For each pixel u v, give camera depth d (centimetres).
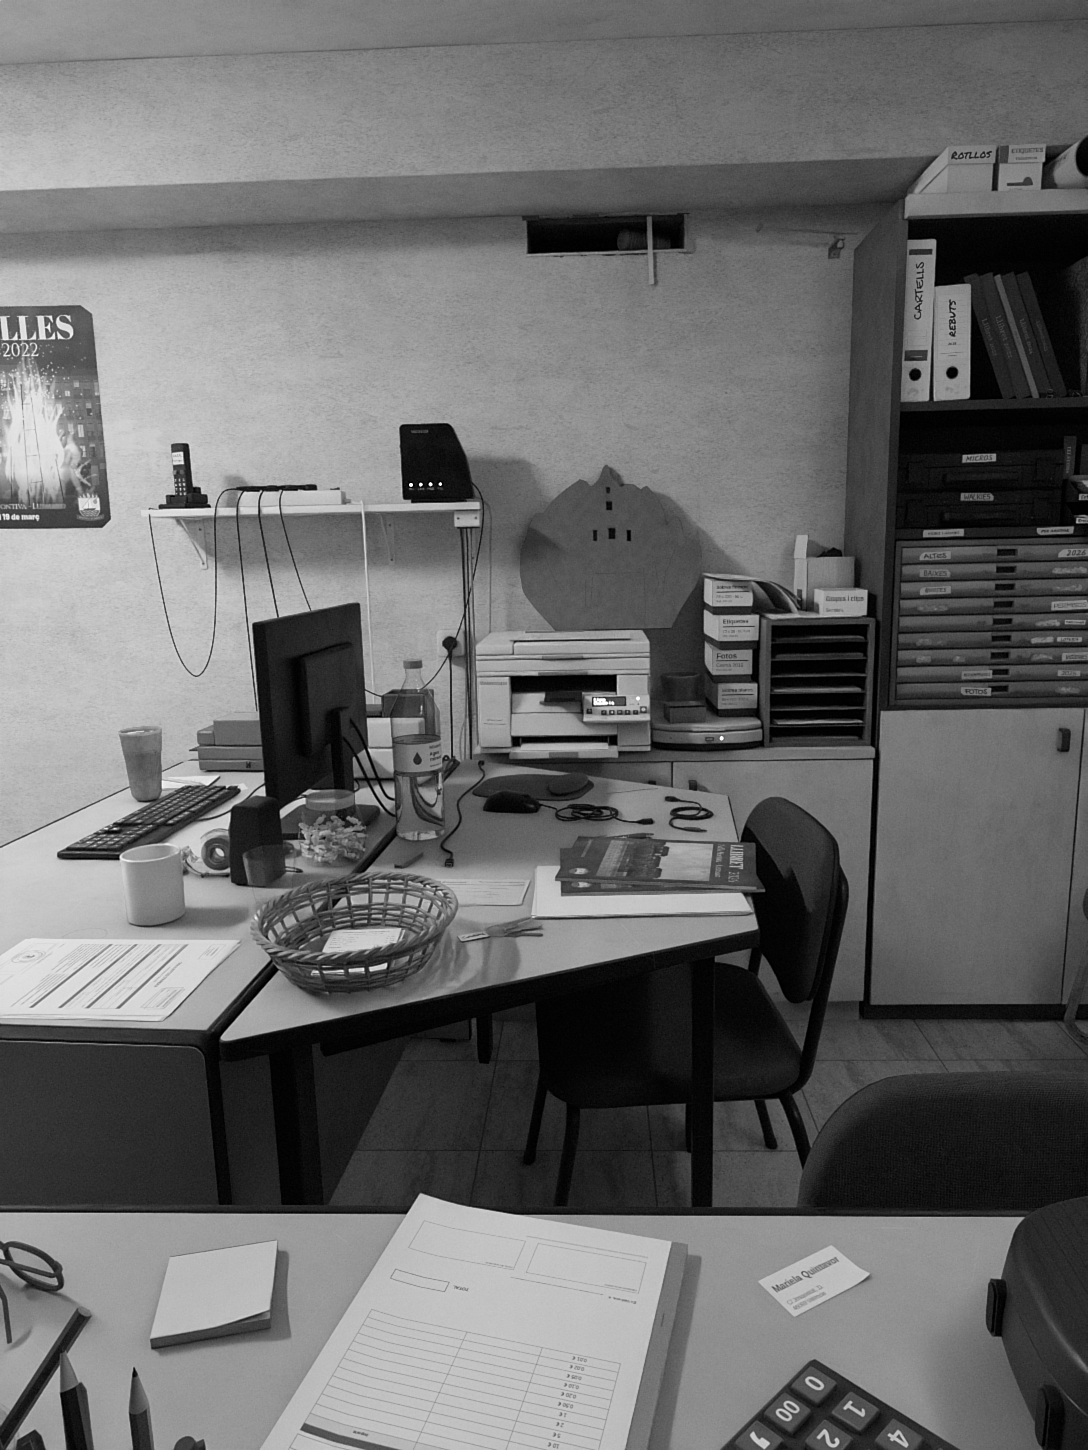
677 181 233.8
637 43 219.6
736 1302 66.1
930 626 234.8
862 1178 81.3
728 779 240.9
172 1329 63.7
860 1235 72.1
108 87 225.2
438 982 115.5
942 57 218.0
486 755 241.6
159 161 227.8
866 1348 62.1
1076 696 238.0
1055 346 238.9
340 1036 107.6
